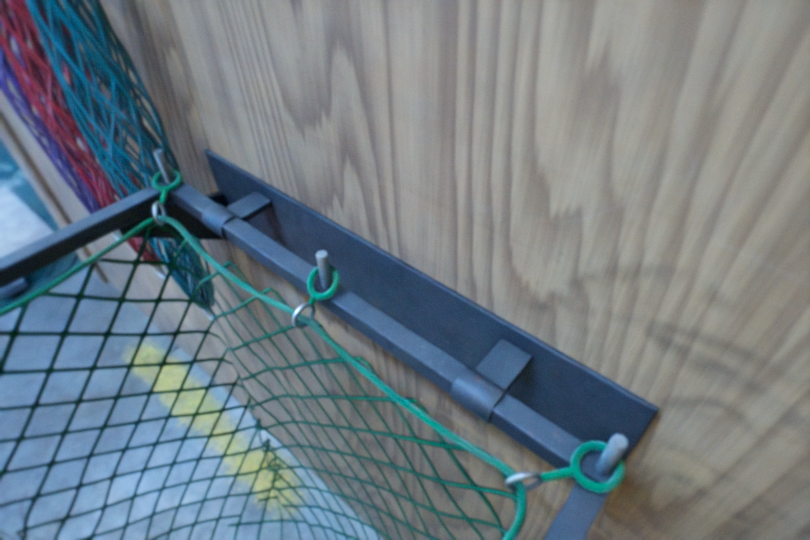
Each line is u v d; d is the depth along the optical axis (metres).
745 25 0.198
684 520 0.398
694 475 0.362
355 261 0.505
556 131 0.280
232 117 0.519
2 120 1.374
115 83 0.508
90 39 0.480
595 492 0.315
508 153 0.310
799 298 0.243
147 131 0.581
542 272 0.348
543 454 0.345
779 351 0.265
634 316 0.317
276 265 0.475
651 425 0.362
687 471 0.364
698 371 0.308
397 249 0.453
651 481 0.398
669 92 0.230
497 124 0.304
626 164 0.263
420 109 0.338
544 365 0.396
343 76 0.371
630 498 0.430
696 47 0.213
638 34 0.225
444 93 0.317
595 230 0.300
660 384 0.334
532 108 0.282
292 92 0.425
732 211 0.241
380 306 0.524
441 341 0.481
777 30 0.193
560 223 0.314
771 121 0.210
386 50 0.329
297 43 0.385
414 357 0.393
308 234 0.540
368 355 0.633
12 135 1.407
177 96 0.578
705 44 0.211
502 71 0.281
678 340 0.304
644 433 0.372
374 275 0.495
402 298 0.484
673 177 0.251
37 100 0.630
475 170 0.336
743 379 0.290
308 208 0.513
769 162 0.219
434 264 0.428
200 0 0.438
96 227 0.518
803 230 0.225
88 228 0.512
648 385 0.342
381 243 0.465
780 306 0.252
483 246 0.374
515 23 0.260
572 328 0.360
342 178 0.447
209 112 0.547
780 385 0.276
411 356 0.394
